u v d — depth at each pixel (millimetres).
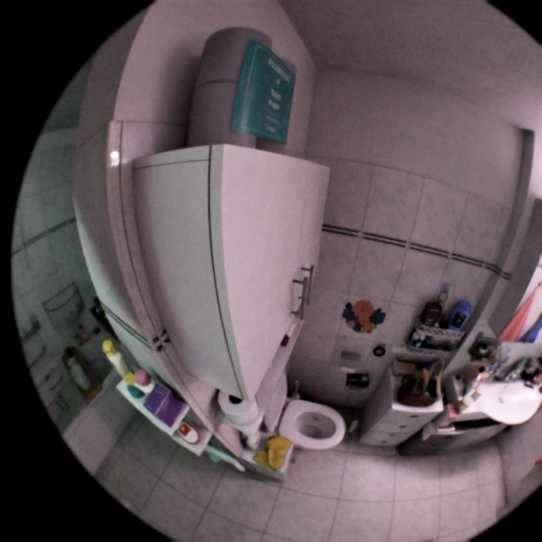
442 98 635
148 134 171
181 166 156
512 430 943
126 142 142
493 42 165
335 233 1032
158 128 182
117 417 777
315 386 1621
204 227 178
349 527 594
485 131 639
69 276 824
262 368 363
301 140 797
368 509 741
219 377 301
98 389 679
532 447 563
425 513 602
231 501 688
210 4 102
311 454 1215
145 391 276
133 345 299
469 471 861
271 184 255
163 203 177
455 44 268
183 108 213
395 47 407
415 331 1125
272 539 448
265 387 605
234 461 544
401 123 747
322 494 880
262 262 285
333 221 1007
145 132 164
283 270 392
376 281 1091
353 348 1329
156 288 241
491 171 716
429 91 637
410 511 659
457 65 374
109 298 247
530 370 910
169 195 172
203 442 405
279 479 910
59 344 629
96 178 140
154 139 184
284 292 429
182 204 173
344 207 967
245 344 270
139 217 195
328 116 801
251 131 231
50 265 596
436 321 1079
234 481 861
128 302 218
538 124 397
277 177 267
